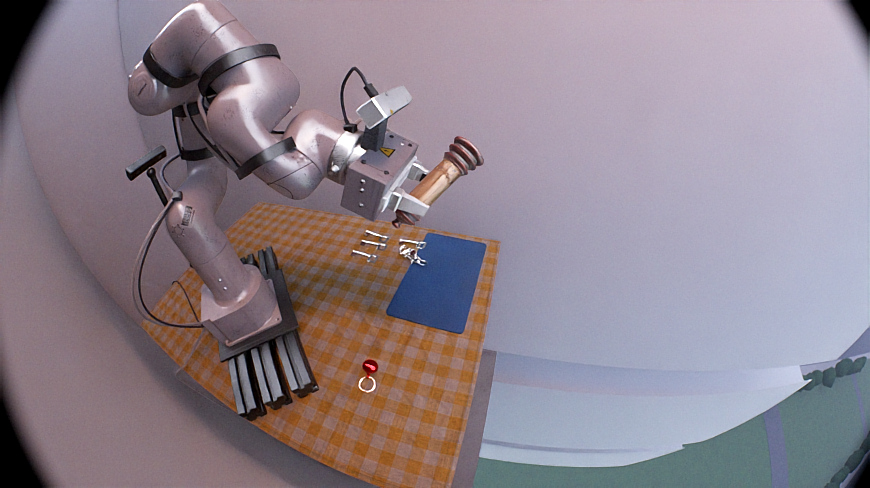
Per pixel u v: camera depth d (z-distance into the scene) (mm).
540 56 503
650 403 1589
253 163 235
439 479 304
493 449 3942
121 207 886
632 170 618
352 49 571
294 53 591
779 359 938
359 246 678
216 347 423
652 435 2300
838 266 403
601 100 529
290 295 547
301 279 584
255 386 367
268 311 434
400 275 608
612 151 603
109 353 176
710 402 1495
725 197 554
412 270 615
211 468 147
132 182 938
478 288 586
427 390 414
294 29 539
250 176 958
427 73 589
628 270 837
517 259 928
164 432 139
